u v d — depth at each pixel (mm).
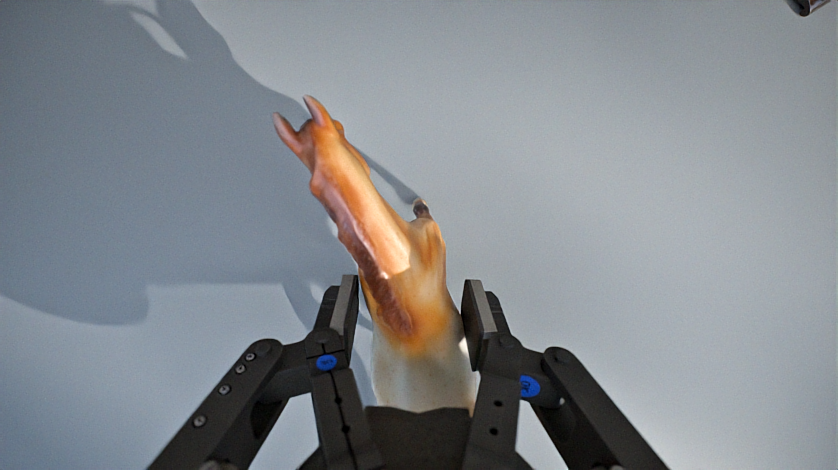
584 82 260
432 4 263
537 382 126
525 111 263
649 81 258
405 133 268
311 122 124
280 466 283
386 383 158
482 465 85
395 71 267
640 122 259
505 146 265
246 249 277
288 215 275
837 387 259
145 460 288
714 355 263
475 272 269
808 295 258
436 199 269
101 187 281
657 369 265
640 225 262
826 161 254
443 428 102
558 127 262
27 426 292
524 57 261
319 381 105
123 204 281
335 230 273
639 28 257
